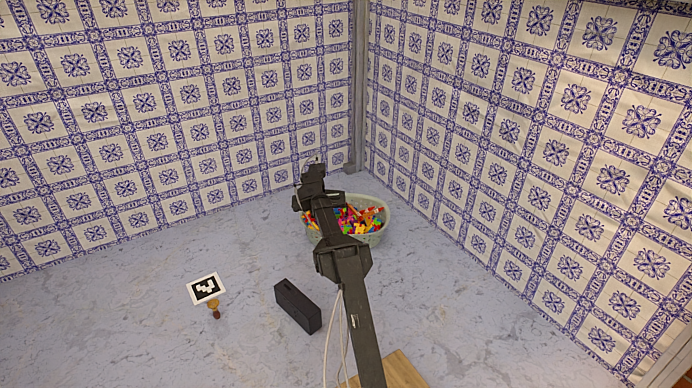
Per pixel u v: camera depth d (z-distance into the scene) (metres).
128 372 0.857
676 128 0.615
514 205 0.944
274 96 1.221
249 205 1.356
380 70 1.250
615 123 0.690
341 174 1.519
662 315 0.721
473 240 1.113
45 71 0.888
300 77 1.235
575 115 0.748
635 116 0.659
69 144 0.988
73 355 0.891
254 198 1.379
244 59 1.113
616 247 0.757
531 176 0.877
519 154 0.886
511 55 0.827
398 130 1.265
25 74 0.872
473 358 0.883
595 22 0.668
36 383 0.837
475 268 1.110
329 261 0.687
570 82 0.737
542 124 0.814
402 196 1.365
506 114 0.884
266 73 1.169
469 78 0.944
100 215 1.121
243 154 1.267
